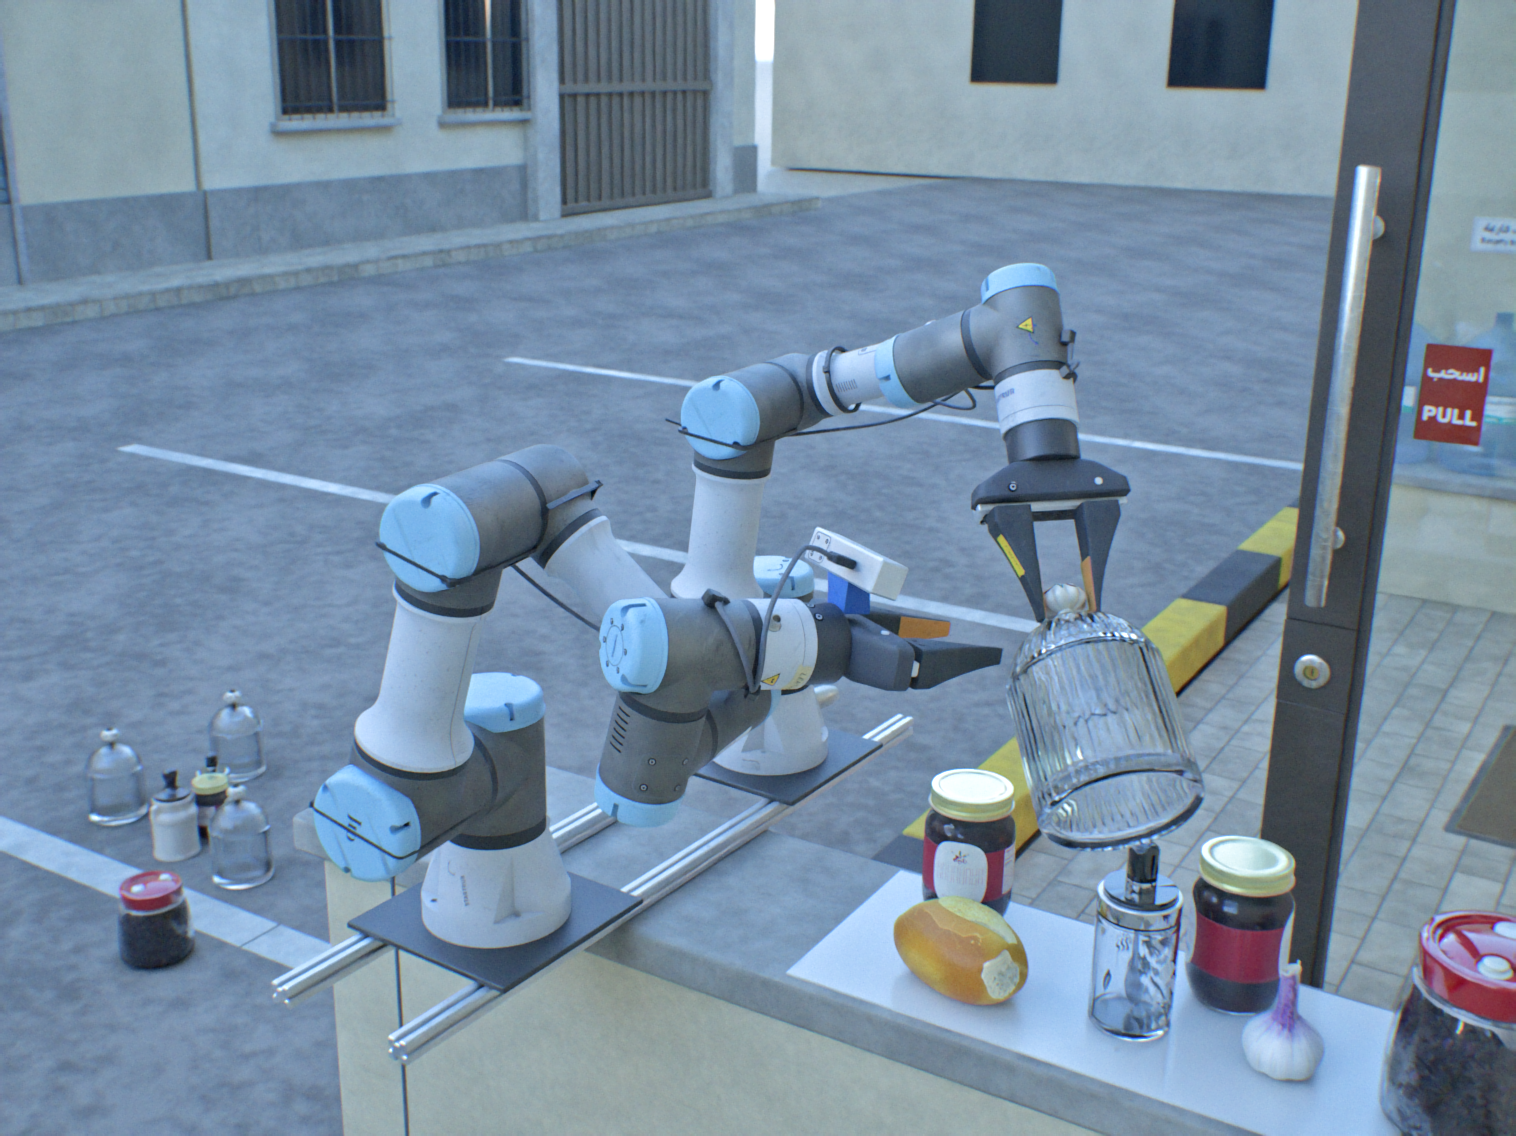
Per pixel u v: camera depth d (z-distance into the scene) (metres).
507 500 1.188
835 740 1.801
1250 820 3.720
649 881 1.513
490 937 1.378
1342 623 1.977
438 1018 1.291
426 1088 1.698
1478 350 1.840
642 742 1.115
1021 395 1.322
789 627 1.128
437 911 1.390
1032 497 1.310
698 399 1.504
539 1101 1.612
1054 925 1.476
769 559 1.736
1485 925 1.189
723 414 1.495
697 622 1.095
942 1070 1.320
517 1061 1.615
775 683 1.136
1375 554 1.942
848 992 1.368
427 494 1.143
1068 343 1.335
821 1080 1.416
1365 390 1.896
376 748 1.232
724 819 1.674
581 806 1.699
